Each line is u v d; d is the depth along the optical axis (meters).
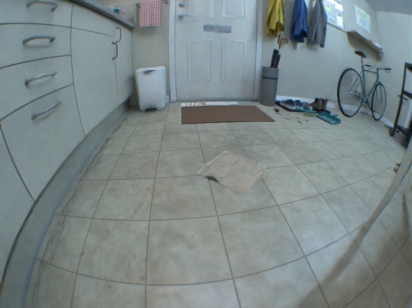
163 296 0.301
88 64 0.682
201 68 1.663
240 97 1.890
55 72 0.389
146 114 1.467
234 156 0.868
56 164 0.473
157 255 0.408
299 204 0.575
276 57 1.455
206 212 0.561
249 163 0.814
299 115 1.554
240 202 0.601
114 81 1.093
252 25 1.468
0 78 0.149
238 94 1.869
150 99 1.477
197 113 1.446
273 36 1.549
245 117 1.381
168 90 1.732
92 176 0.692
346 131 1.273
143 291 0.304
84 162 0.785
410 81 1.078
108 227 0.468
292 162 0.825
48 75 0.351
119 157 0.846
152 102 1.496
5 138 0.208
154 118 1.366
